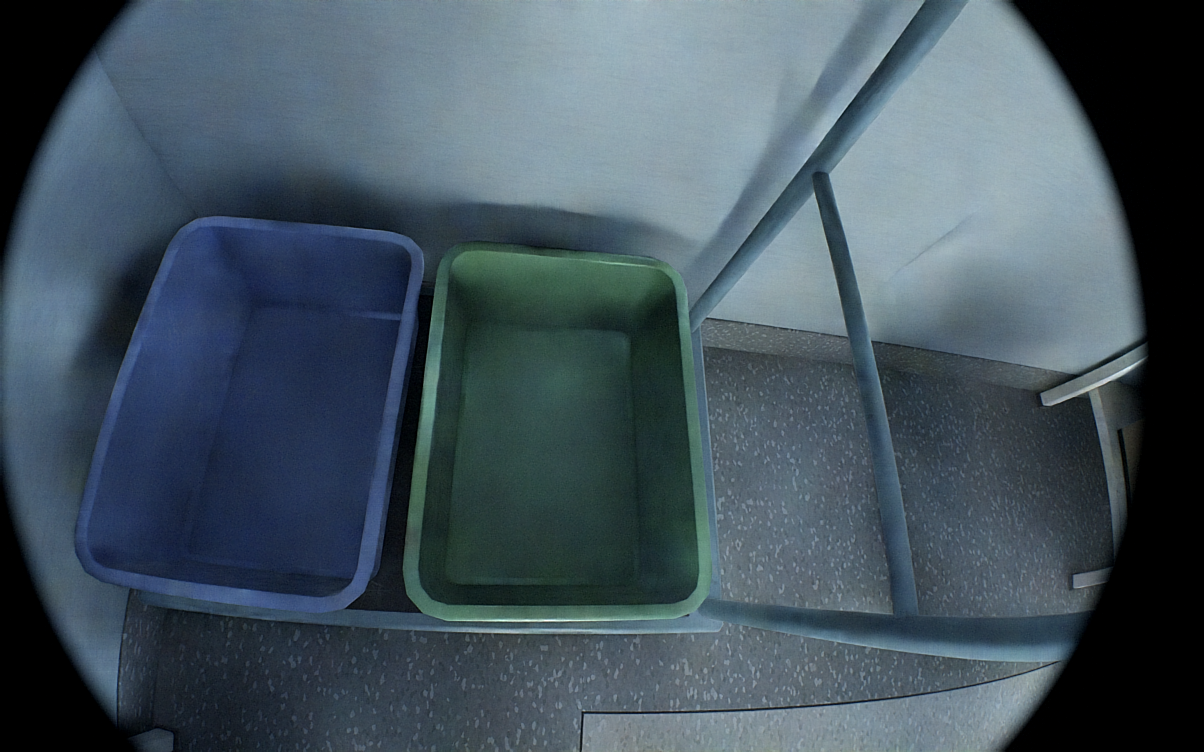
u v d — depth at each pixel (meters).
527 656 0.704
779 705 0.726
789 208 0.494
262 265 0.594
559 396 0.684
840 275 0.405
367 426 0.628
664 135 0.504
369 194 0.609
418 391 0.658
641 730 0.687
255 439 0.599
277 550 0.557
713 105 0.465
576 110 0.482
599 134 0.508
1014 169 0.487
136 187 0.518
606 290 0.640
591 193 0.590
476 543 0.597
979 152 0.475
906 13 0.355
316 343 0.658
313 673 0.650
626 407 0.693
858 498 0.878
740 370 0.938
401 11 0.390
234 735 0.599
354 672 0.659
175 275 0.511
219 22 0.390
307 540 0.567
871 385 0.364
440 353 0.515
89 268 0.464
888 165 0.511
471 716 0.662
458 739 0.648
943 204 0.555
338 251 0.571
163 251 0.588
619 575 0.609
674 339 0.580
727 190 0.571
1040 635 0.203
